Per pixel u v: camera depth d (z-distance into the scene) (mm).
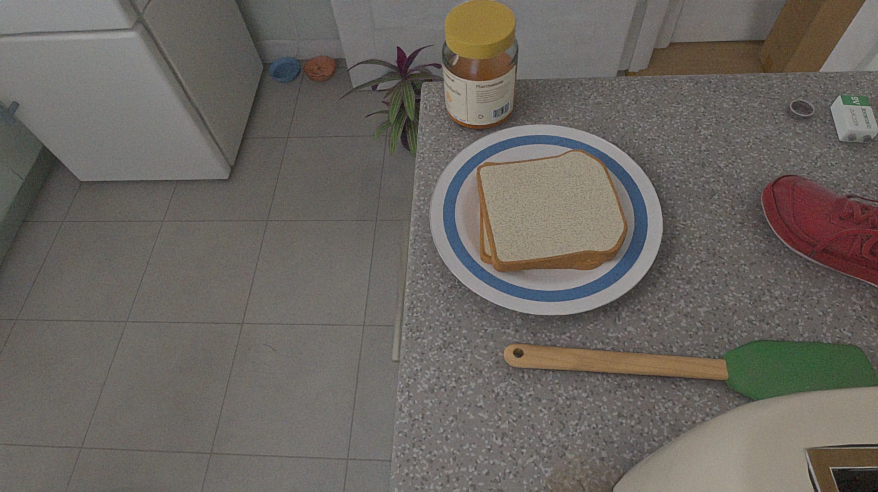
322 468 1264
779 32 1711
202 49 1537
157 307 1524
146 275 1582
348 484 1242
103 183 1784
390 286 1499
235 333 1463
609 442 393
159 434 1336
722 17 1811
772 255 460
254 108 1911
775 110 543
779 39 1711
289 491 1244
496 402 415
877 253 416
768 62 1776
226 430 1328
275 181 1729
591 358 415
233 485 1260
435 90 596
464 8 498
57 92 1410
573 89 580
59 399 1404
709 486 216
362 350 1408
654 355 414
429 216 485
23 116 1495
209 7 1576
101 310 1533
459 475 390
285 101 1917
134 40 1256
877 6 604
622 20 1648
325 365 1395
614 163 501
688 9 1793
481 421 408
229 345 1446
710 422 242
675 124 544
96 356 1460
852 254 428
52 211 1739
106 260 1622
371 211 1637
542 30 1683
